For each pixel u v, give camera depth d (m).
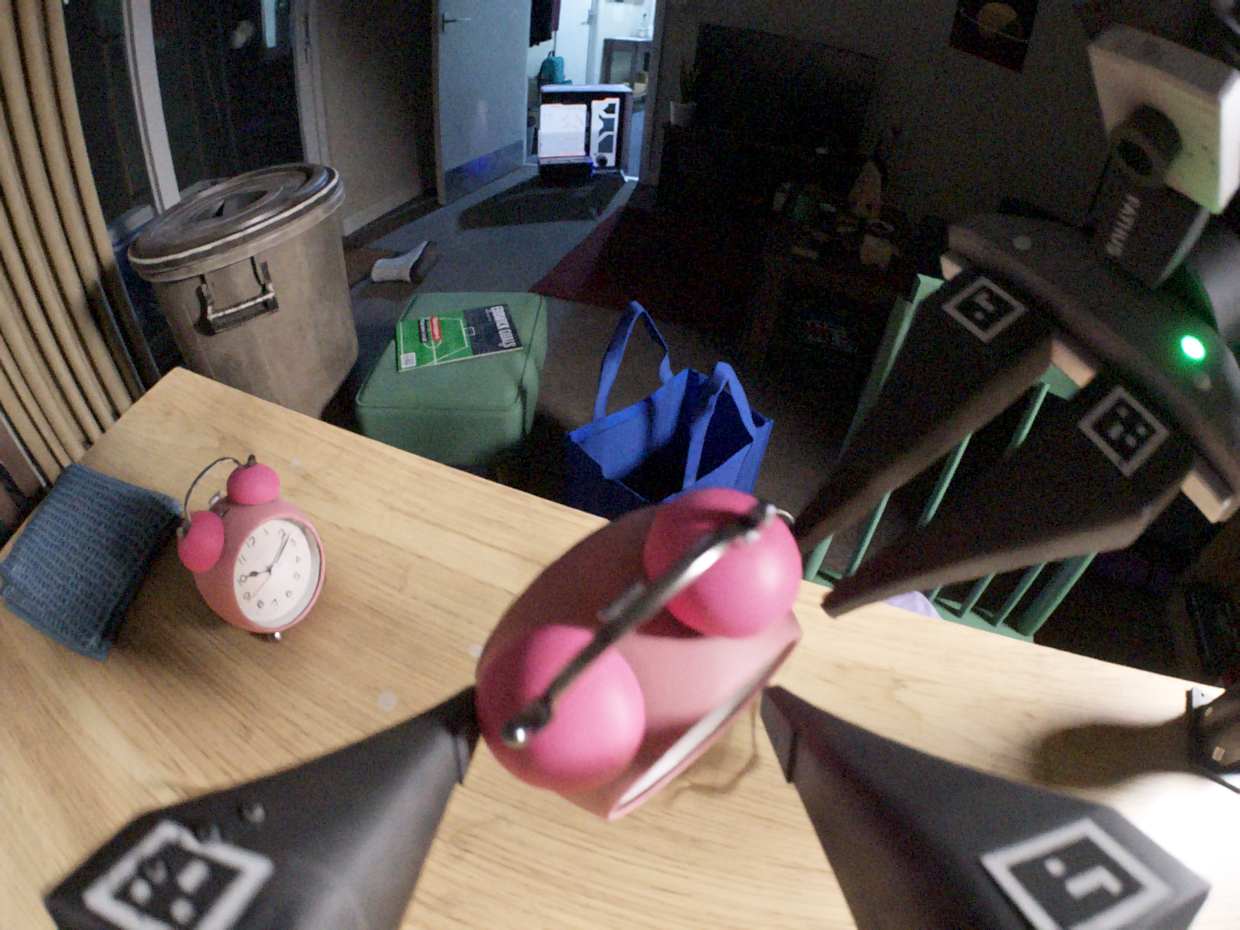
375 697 0.293
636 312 0.950
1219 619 1.079
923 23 2.050
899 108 2.428
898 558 0.125
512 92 2.849
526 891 0.230
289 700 0.279
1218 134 0.059
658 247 2.496
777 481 1.528
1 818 0.145
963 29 1.986
